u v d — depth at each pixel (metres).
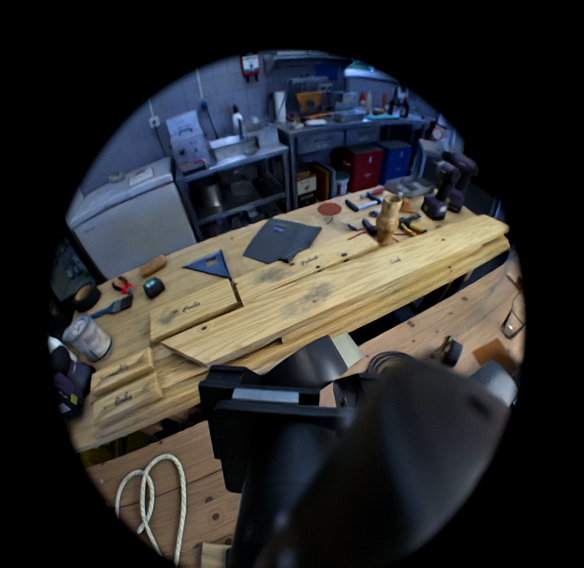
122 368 0.562
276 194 2.012
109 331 0.721
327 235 0.922
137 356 0.582
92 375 0.556
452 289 0.978
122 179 1.671
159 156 1.913
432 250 0.690
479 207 2.542
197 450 0.509
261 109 2.003
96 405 0.502
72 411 0.500
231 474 0.135
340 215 1.009
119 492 0.443
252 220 2.243
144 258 1.865
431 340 0.623
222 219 2.339
